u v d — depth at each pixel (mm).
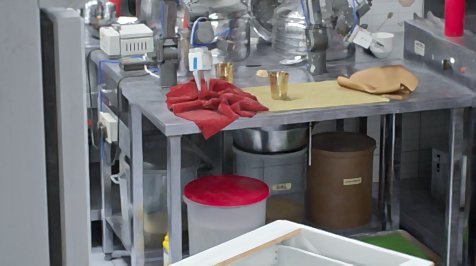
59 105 2238
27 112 2222
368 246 3997
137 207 5478
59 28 2203
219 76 5268
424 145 6618
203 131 4887
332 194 5894
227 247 3992
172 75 5322
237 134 5751
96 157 6879
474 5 6460
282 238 4086
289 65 5657
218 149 6746
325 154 5846
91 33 6084
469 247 5498
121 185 5988
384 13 6371
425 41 5682
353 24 5193
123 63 5565
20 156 2237
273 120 4980
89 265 2326
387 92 5184
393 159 5788
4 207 2251
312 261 4128
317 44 5476
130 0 6523
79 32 2215
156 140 6812
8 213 2255
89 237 2315
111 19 6286
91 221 6621
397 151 5784
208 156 6910
